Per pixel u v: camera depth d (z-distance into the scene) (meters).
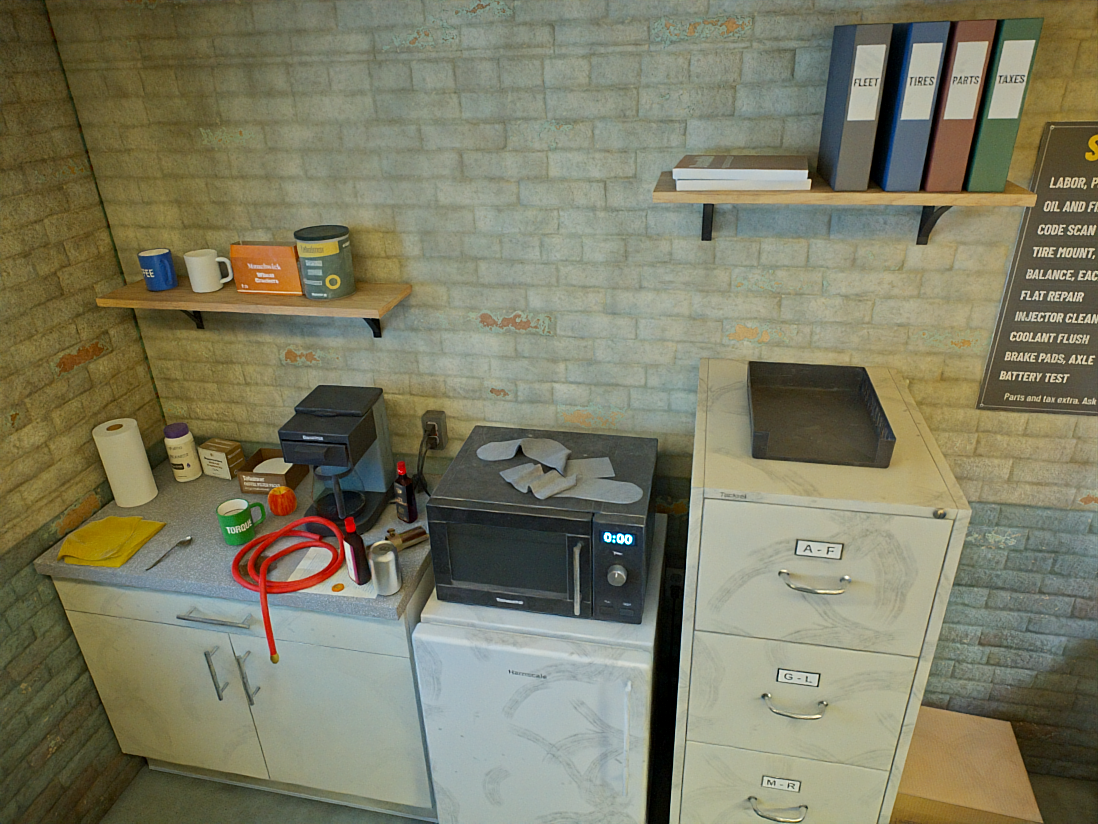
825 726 1.539
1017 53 1.283
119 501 2.117
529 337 1.985
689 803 1.728
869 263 1.720
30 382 1.894
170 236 2.078
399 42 1.724
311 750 2.057
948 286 1.705
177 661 2.009
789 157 1.588
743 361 1.867
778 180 1.467
